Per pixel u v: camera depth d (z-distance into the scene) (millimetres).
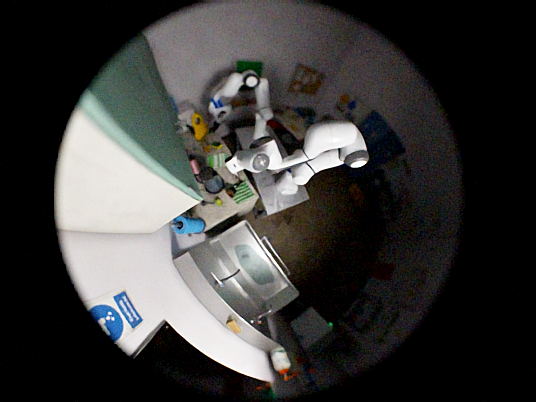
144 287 111
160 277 188
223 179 859
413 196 916
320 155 436
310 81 1347
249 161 329
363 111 1287
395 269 967
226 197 819
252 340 211
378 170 1611
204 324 174
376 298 769
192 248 488
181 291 225
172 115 310
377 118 963
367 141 1467
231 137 2122
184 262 301
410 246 916
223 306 269
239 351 133
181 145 332
